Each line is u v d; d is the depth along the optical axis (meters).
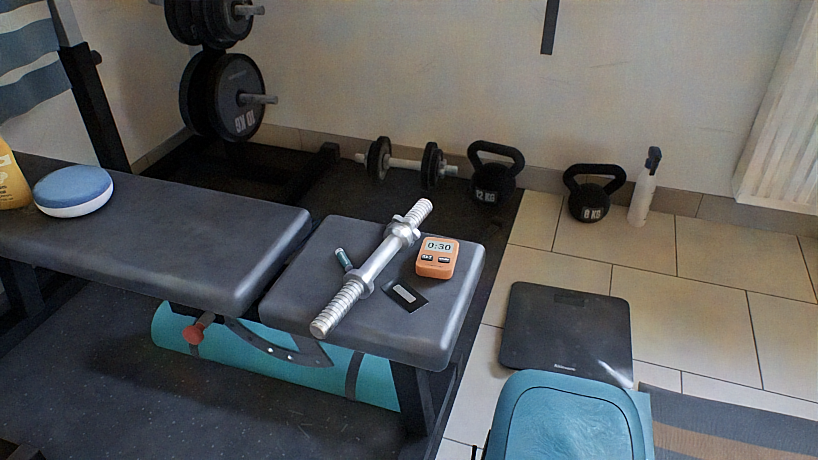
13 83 1.211
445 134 1.944
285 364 1.236
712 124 1.640
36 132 1.581
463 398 1.279
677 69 1.587
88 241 1.018
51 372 1.340
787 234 1.742
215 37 1.656
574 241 1.724
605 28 1.588
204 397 1.281
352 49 1.877
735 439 1.178
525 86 1.757
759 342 1.401
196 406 1.262
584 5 1.572
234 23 1.652
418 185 1.969
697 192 1.767
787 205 1.571
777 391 1.286
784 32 1.455
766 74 1.522
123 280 0.966
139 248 1.000
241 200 1.117
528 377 1.021
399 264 0.960
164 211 1.089
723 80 1.565
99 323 1.464
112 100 1.809
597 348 1.360
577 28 1.612
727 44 1.512
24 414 1.249
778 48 1.479
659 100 1.650
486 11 1.667
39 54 1.219
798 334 1.421
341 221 1.059
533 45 1.678
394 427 1.215
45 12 1.211
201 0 1.577
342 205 1.877
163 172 1.974
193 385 1.307
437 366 0.827
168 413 1.248
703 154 1.697
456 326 0.860
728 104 1.596
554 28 1.609
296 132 2.136
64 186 1.050
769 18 1.448
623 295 1.537
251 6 1.624
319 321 0.800
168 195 1.133
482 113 1.855
